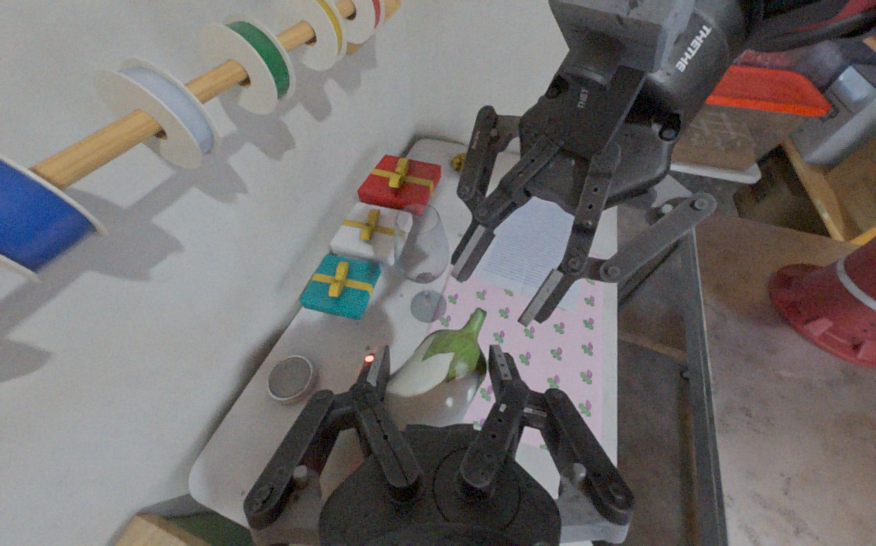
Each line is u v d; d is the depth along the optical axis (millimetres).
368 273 521
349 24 391
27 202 154
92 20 243
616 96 123
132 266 314
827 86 1371
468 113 823
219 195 384
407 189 613
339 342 527
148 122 210
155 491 407
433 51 732
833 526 373
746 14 128
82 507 328
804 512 381
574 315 552
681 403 1149
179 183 336
